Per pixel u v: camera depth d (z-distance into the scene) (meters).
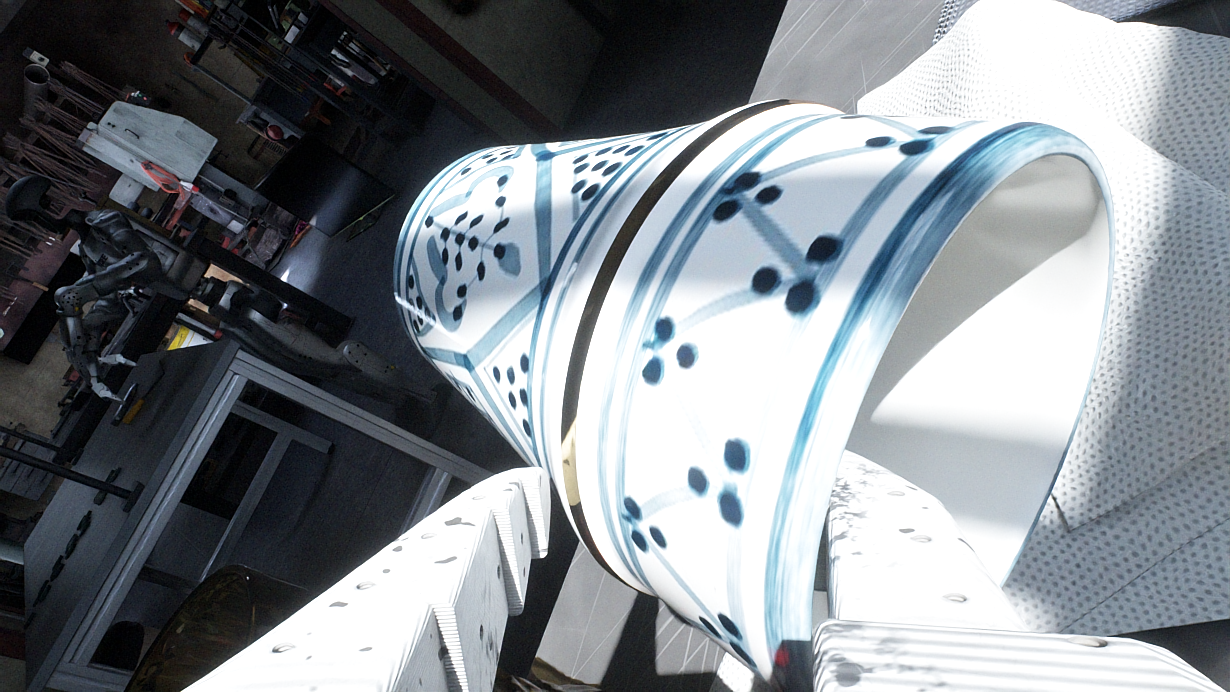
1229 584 0.138
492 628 0.080
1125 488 0.151
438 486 1.944
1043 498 0.122
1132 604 0.147
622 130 2.644
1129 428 0.154
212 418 1.631
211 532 3.973
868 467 0.086
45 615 1.655
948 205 0.072
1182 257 0.156
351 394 3.402
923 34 0.276
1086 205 0.100
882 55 0.288
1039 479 0.123
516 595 0.088
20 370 7.309
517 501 0.091
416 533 0.080
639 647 0.235
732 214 0.085
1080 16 0.216
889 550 0.067
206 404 1.606
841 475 0.085
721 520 0.078
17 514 7.275
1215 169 0.172
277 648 0.061
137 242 1.981
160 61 8.074
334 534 2.788
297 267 5.701
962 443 0.131
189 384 1.740
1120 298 0.166
